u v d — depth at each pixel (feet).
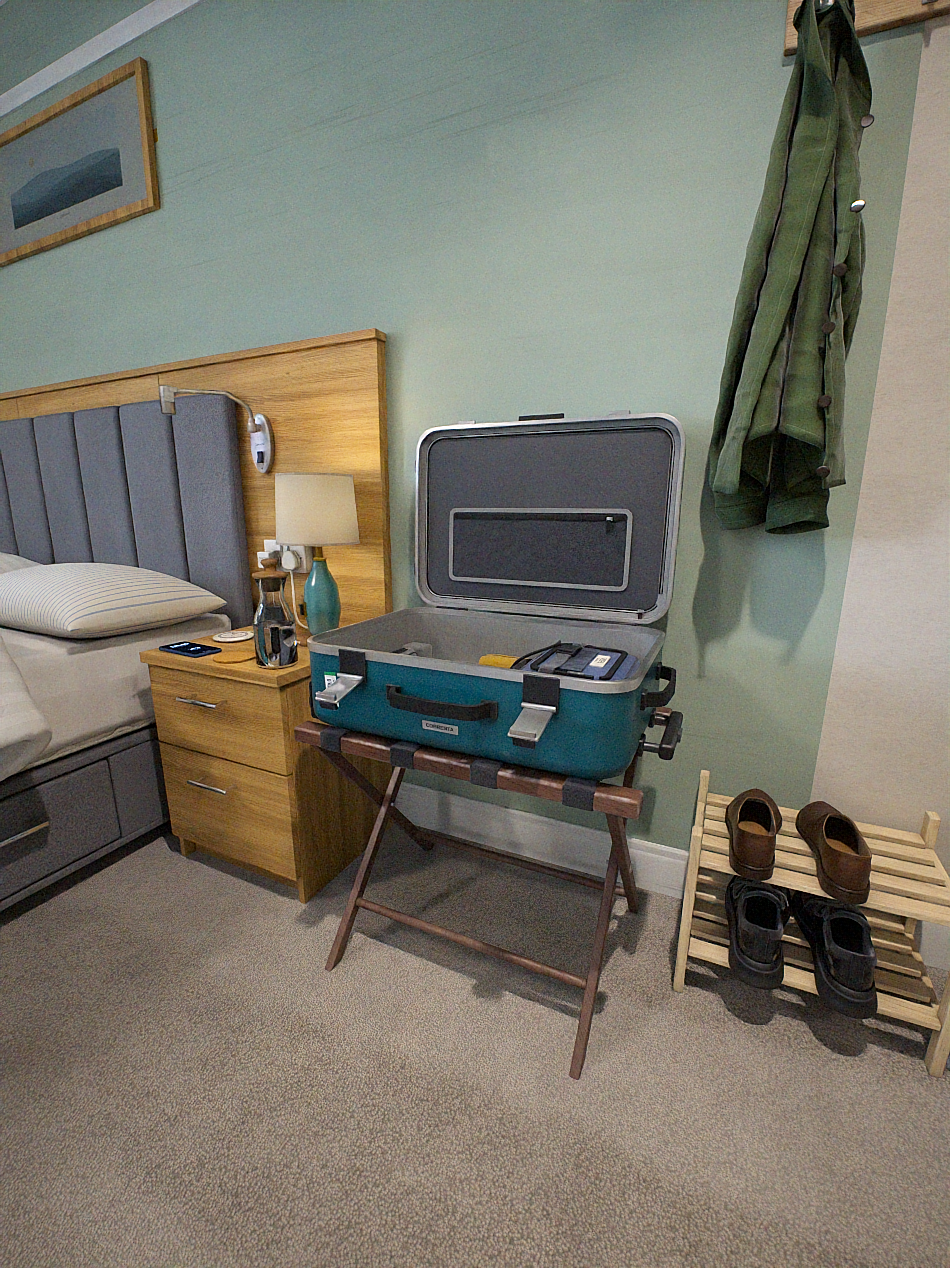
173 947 3.683
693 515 3.631
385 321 4.271
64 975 3.437
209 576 5.346
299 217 4.396
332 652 3.043
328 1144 2.528
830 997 2.877
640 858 4.262
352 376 4.365
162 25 4.561
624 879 3.375
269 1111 2.668
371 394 4.327
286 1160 2.460
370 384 4.312
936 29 2.653
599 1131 2.591
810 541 3.378
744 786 3.859
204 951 3.655
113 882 4.321
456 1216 2.263
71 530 6.169
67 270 5.680
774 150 2.736
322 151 4.191
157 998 3.289
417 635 4.266
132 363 5.551
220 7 4.296
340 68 3.991
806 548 3.395
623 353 3.602
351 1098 2.736
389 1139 2.553
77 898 4.133
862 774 3.524
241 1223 2.227
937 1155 2.463
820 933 3.221
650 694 2.725
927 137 2.759
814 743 3.608
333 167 4.181
